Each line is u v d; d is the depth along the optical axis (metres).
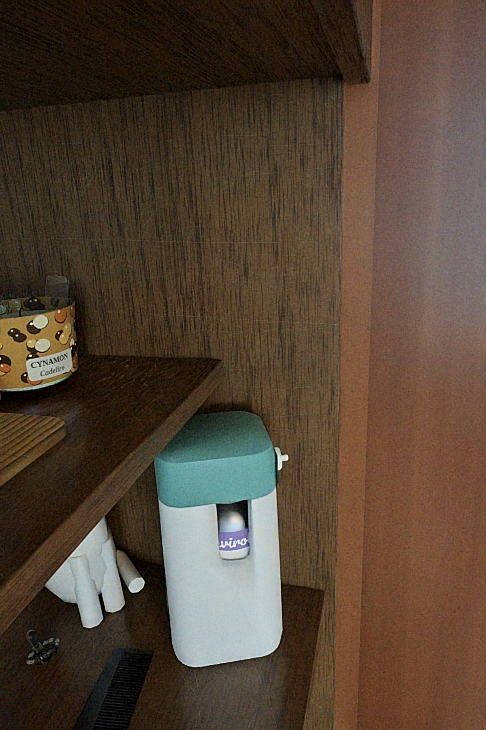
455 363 0.428
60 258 0.444
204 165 0.387
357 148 0.396
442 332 0.422
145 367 0.421
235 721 0.365
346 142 0.396
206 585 0.381
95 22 0.220
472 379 0.428
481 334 0.415
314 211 0.376
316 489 0.450
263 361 0.425
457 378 0.431
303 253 0.388
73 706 0.381
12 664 0.418
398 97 0.378
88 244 0.433
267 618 0.400
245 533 0.389
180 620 0.391
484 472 0.451
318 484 0.448
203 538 0.369
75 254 0.439
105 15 0.213
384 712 0.568
